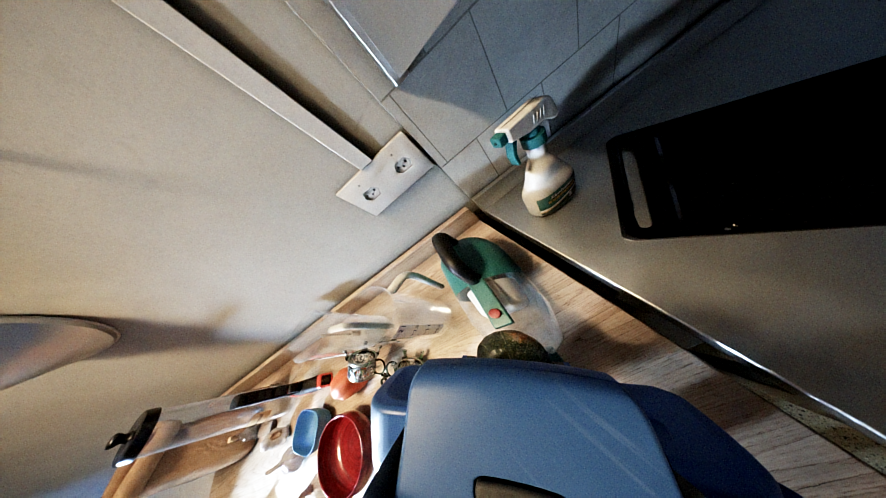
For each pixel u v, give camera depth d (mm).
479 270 303
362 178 336
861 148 220
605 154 393
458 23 241
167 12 165
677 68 393
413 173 365
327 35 210
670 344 248
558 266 975
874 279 186
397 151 324
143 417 417
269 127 251
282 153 276
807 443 178
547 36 286
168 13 166
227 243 341
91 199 239
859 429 171
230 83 213
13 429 482
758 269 226
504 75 303
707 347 738
